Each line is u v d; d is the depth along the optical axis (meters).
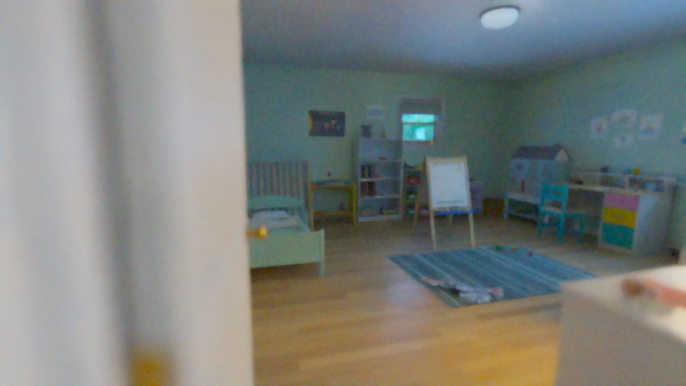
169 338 0.248
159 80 0.222
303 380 1.673
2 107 0.133
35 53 0.141
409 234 4.489
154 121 0.225
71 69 0.166
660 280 1.010
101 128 0.416
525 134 5.609
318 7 2.845
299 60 4.598
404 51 4.135
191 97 0.311
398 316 2.311
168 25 0.241
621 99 4.137
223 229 0.523
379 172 5.501
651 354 0.773
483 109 5.908
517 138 5.781
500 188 6.220
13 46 0.138
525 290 2.735
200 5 0.379
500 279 2.960
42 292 0.154
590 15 2.979
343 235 4.417
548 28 3.309
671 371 0.736
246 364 0.929
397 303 2.503
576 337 0.954
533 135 5.450
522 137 5.673
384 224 5.061
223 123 0.562
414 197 5.399
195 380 0.294
